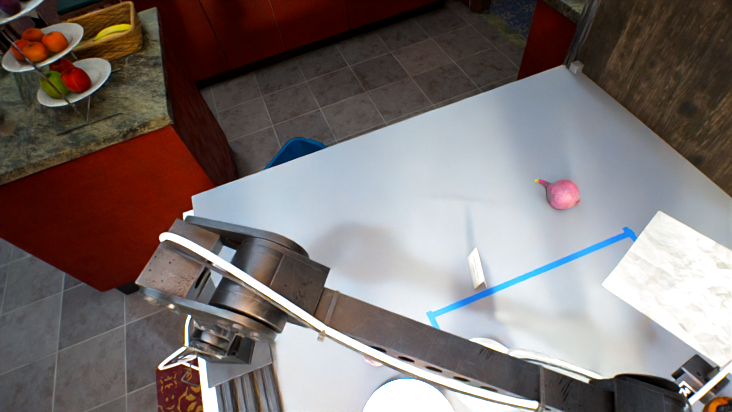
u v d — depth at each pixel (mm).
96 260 1598
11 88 1402
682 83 905
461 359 329
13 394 1651
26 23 3777
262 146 2346
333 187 1049
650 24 927
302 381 773
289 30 2616
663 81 949
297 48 2804
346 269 904
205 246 349
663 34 905
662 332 743
